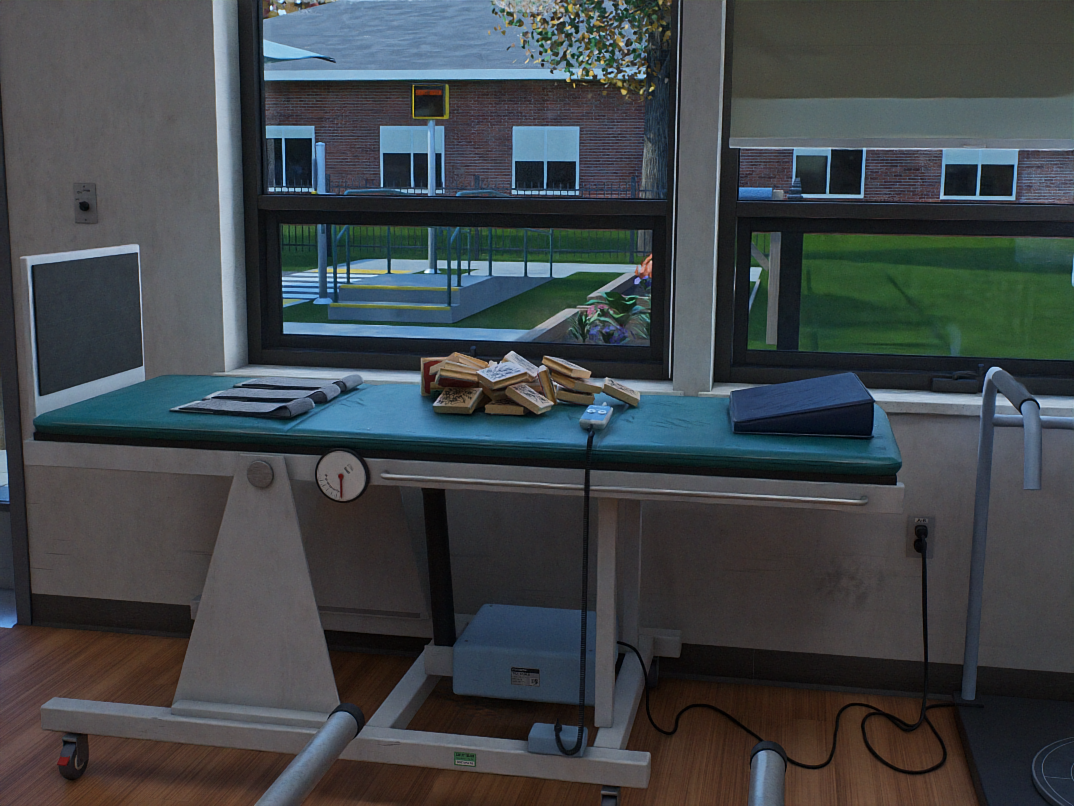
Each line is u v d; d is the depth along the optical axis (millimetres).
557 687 3073
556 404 3203
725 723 3398
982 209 3491
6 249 3871
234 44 3784
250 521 2935
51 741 3259
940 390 3557
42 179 3823
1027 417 2676
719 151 3520
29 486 4004
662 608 3679
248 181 3875
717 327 3680
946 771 3137
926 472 3473
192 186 3737
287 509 2912
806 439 2813
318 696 2976
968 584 3502
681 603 3666
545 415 3065
